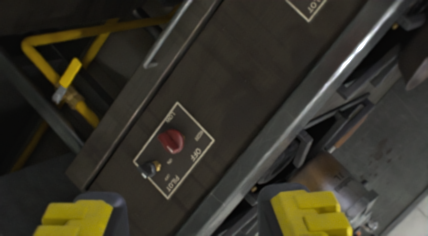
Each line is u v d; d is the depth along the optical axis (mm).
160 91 1539
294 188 215
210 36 1461
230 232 1677
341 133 1760
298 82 1393
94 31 1973
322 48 1359
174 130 1504
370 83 1726
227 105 1472
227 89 1465
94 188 1666
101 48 2478
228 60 1453
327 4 1340
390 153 2032
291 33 1382
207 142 1507
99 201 213
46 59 2241
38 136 2631
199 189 1538
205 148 1512
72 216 206
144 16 2284
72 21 2076
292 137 1460
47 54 2261
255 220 1787
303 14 1363
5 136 2395
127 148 1604
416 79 1589
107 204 213
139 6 2295
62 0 1961
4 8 1804
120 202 214
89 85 2262
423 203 2067
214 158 1508
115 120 1595
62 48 2318
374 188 2071
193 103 1507
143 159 1588
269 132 1419
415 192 2019
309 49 1371
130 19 2404
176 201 1570
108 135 1611
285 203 209
